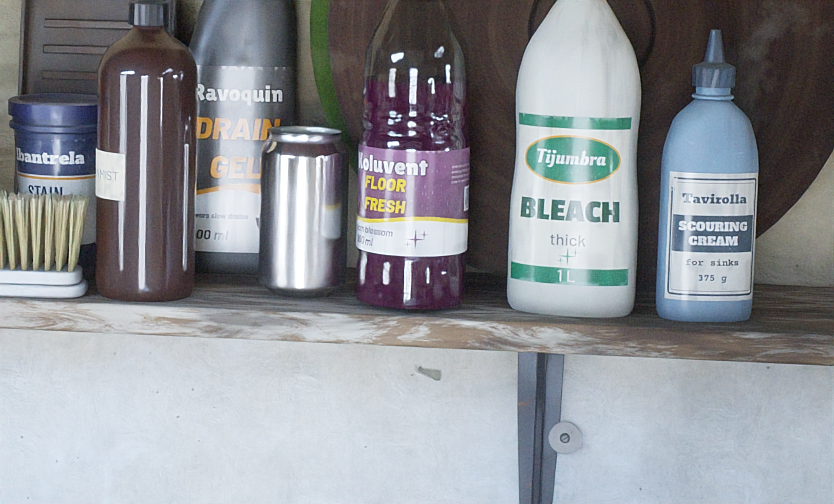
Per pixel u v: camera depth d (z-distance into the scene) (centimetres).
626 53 167.6
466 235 171.3
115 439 193.3
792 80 174.8
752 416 185.5
